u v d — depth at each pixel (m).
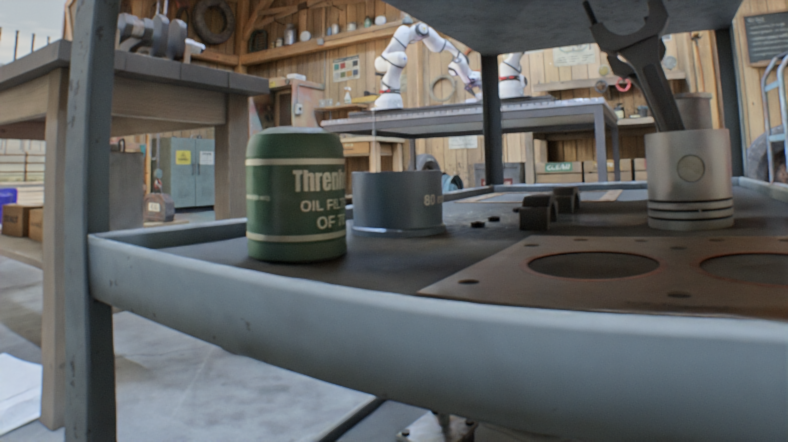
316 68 6.114
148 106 1.049
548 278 0.245
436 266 0.297
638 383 0.121
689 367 0.115
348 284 0.253
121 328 1.329
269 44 6.603
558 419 0.131
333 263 0.311
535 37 0.939
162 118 1.086
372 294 0.173
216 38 6.293
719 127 3.803
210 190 5.528
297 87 5.573
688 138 0.376
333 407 0.916
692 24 0.835
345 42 5.740
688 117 0.666
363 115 3.022
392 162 5.427
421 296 0.226
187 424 0.815
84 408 0.269
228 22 6.520
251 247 0.318
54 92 0.860
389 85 3.025
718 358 0.111
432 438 0.454
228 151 1.247
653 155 0.404
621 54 0.439
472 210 0.665
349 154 5.029
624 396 0.122
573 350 0.131
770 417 0.104
